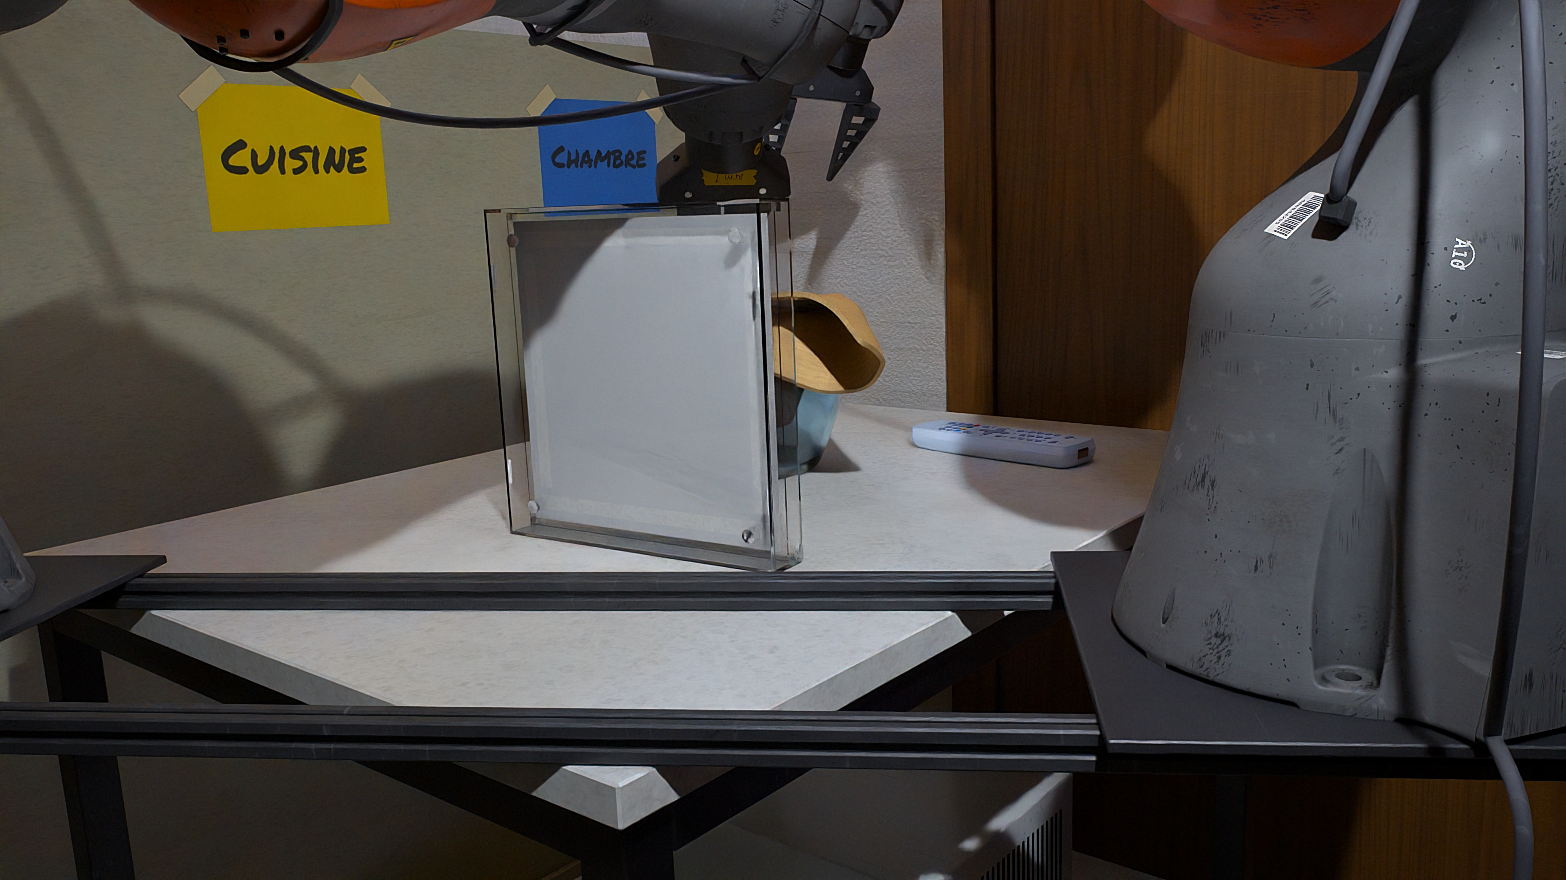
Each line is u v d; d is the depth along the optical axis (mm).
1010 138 1544
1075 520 974
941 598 772
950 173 1597
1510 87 535
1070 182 1503
